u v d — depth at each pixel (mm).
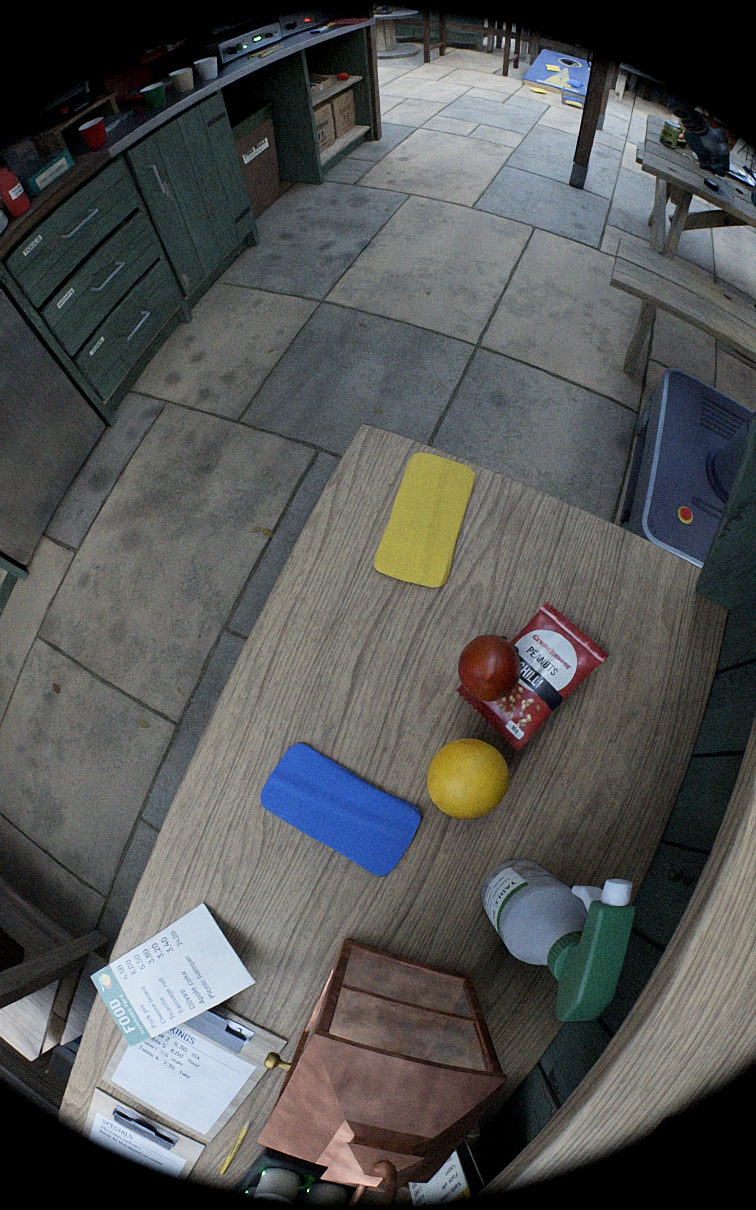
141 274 1408
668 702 501
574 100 2369
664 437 1268
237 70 1073
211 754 515
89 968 1104
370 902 470
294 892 476
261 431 1655
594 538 552
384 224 1928
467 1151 297
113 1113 375
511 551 553
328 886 476
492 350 1699
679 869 401
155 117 978
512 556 551
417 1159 175
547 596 538
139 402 1724
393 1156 177
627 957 396
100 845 1339
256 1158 369
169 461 1645
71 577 1561
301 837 490
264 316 1793
